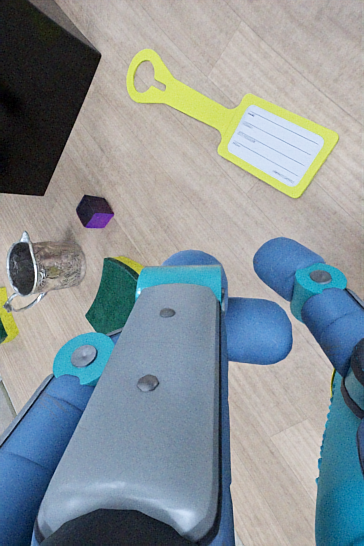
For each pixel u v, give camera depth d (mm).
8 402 2477
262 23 236
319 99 218
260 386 269
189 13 268
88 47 318
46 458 58
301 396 249
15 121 326
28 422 62
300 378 248
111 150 339
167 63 286
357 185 211
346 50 208
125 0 305
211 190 274
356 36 206
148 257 326
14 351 519
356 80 206
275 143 235
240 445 287
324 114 217
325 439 118
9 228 484
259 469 279
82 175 372
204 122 268
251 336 75
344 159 213
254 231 256
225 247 273
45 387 68
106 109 337
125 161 329
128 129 322
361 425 61
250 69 243
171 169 297
